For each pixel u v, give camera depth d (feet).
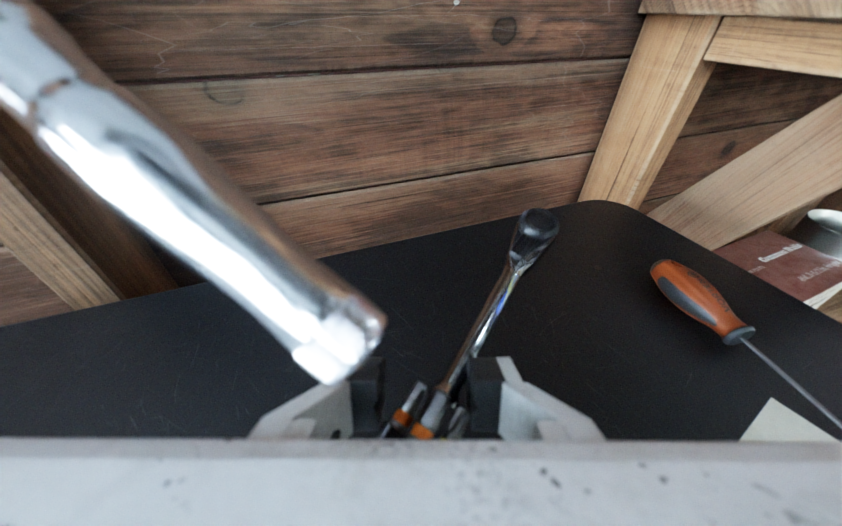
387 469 0.169
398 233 1.469
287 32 0.882
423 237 1.006
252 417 0.565
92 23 0.745
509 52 1.139
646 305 0.782
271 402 0.587
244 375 0.629
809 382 0.624
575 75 1.295
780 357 0.668
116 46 0.781
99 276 0.833
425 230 1.518
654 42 1.229
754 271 1.506
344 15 0.905
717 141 1.926
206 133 0.961
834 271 1.510
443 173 1.356
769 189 1.120
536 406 0.261
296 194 1.179
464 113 1.222
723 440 0.540
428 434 0.298
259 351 0.673
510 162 1.451
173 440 0.193
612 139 1.490
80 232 0.794
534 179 1.570
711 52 1.085
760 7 0.900
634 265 0.903
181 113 0.909
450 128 1.240
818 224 1.700
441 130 1.231
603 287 0.832
